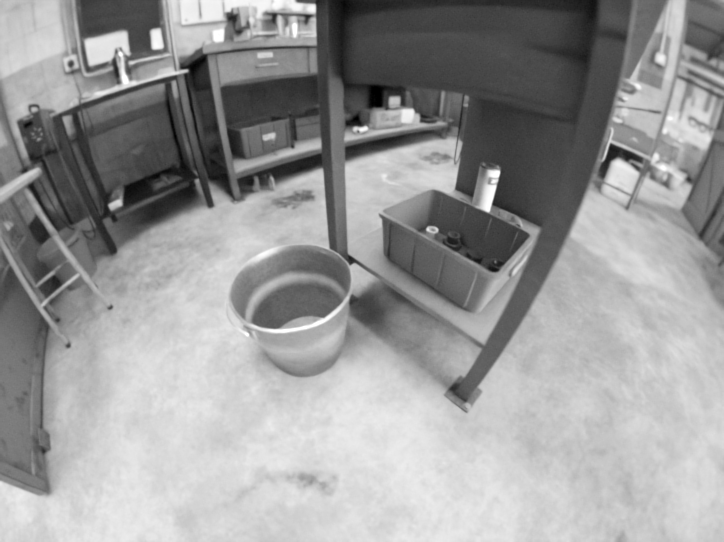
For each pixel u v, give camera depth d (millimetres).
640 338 715
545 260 332
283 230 1252
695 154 3557
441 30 307
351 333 807
